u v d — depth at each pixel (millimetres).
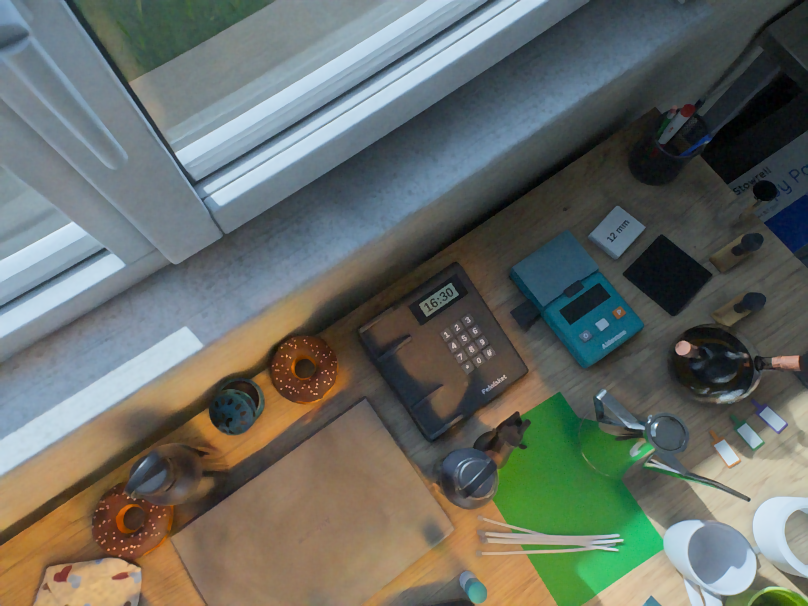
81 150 479
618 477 967
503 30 726
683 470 862
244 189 672
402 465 962
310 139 688
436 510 947
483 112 811
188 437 990
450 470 804
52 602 925
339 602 916
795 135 1825
